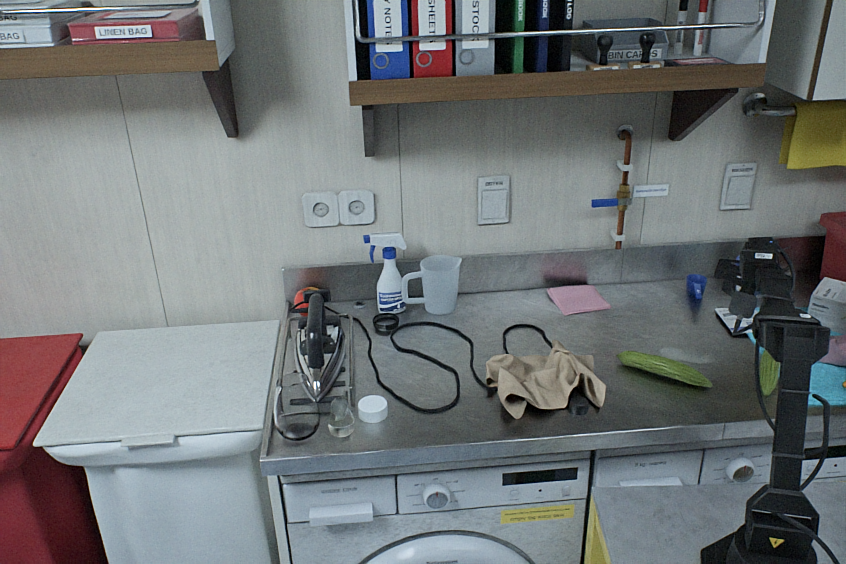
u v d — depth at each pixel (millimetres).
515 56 1384
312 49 1614
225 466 1564
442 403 1478
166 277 1820
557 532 1541
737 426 1388
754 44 1415
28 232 1737
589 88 1394
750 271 1399
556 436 1361
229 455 1502
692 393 1488
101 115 1635
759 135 1799
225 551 1660
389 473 1428
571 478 1473
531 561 1583
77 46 1344
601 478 1481
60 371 1675
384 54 1344
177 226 1765
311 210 1766
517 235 1858
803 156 1732
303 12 1579
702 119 1618
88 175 1691
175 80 1617
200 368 1663
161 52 1361
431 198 1793
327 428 1416
